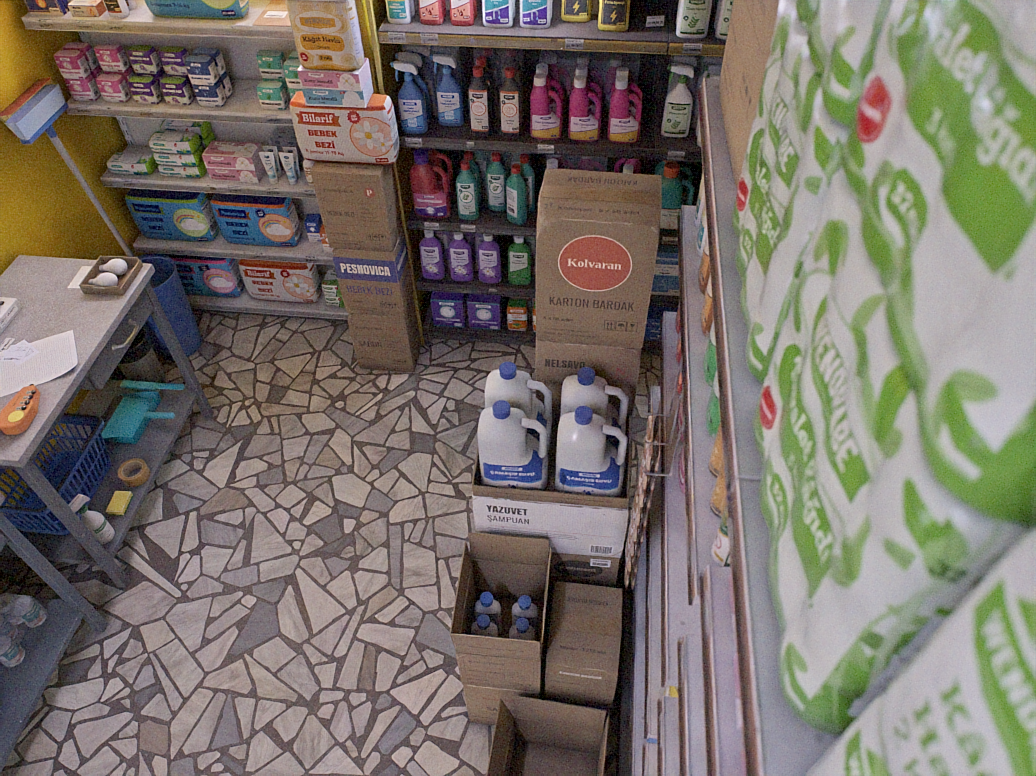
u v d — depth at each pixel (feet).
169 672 8.756
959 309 1.545
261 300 12.483
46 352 8.301
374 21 8.447
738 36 4.612
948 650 1.450
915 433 1.697
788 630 2.524
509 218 10.403
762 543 2.948
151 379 11.428
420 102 9.275
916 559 1.702
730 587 3.555
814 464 2.347
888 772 1.661
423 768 8.036
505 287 11.219
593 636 7.152
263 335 12.406
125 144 11.476
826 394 2.350
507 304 12.325
